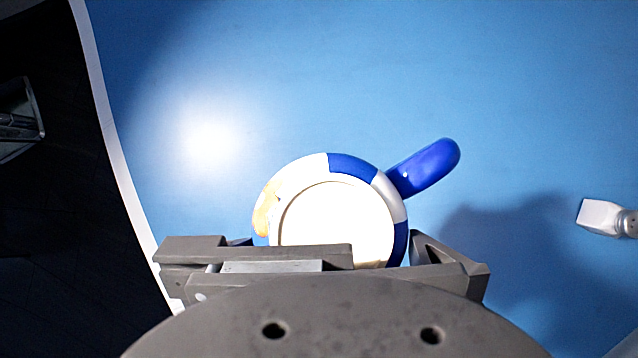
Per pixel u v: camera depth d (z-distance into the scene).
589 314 0.442
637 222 0.337
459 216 0.441
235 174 0.449
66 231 1.382
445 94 0.433
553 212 0.436
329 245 0.132
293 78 0.439
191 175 0.451
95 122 1.345
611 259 0.435
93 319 1.403
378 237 0.167
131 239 1.367
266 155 0.446
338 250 0.129
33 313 1.422
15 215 1.392
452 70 0.431
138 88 0.447
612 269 0.436
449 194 0.440
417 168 0.189
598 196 0.431
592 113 0.424
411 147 0.439
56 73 1.340
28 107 1.327
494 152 0.435
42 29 1.330
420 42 0.430
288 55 0.438
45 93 1.348
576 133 0.427
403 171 0.193
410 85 0.434
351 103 0.438
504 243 0.441
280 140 0.444
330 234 0.167
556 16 0.417
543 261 0.440
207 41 0.440
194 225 0.455
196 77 0.443
